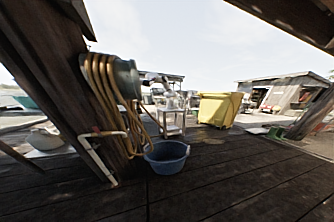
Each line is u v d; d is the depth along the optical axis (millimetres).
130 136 1322
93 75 433
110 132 573
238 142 1850
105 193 809
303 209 765
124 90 530
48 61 382
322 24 916
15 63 365
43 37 355
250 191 891
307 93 4797
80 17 387
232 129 2579
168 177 995
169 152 1280
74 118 516
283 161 1348
